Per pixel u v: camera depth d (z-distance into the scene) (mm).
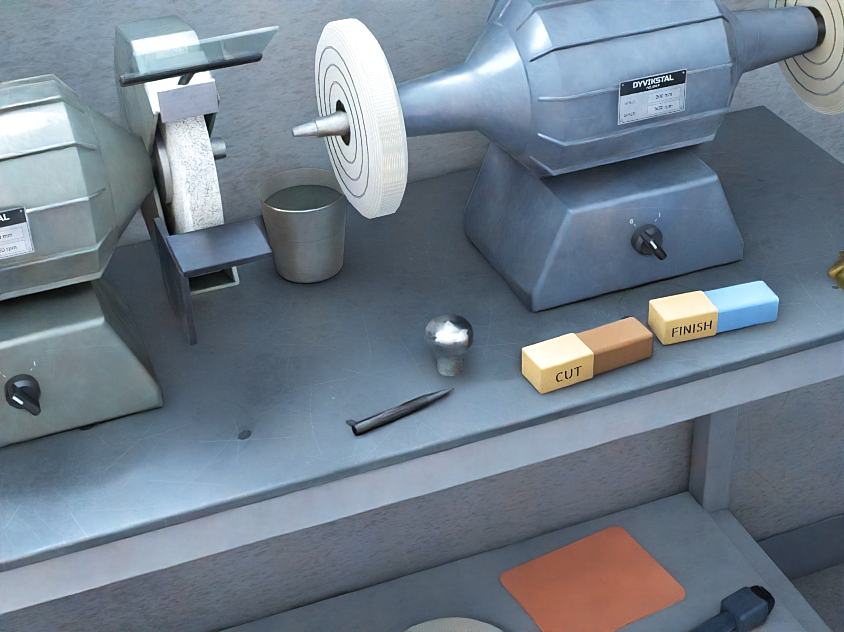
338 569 1824
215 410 1236
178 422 1224
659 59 1257
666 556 1859
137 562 1167
